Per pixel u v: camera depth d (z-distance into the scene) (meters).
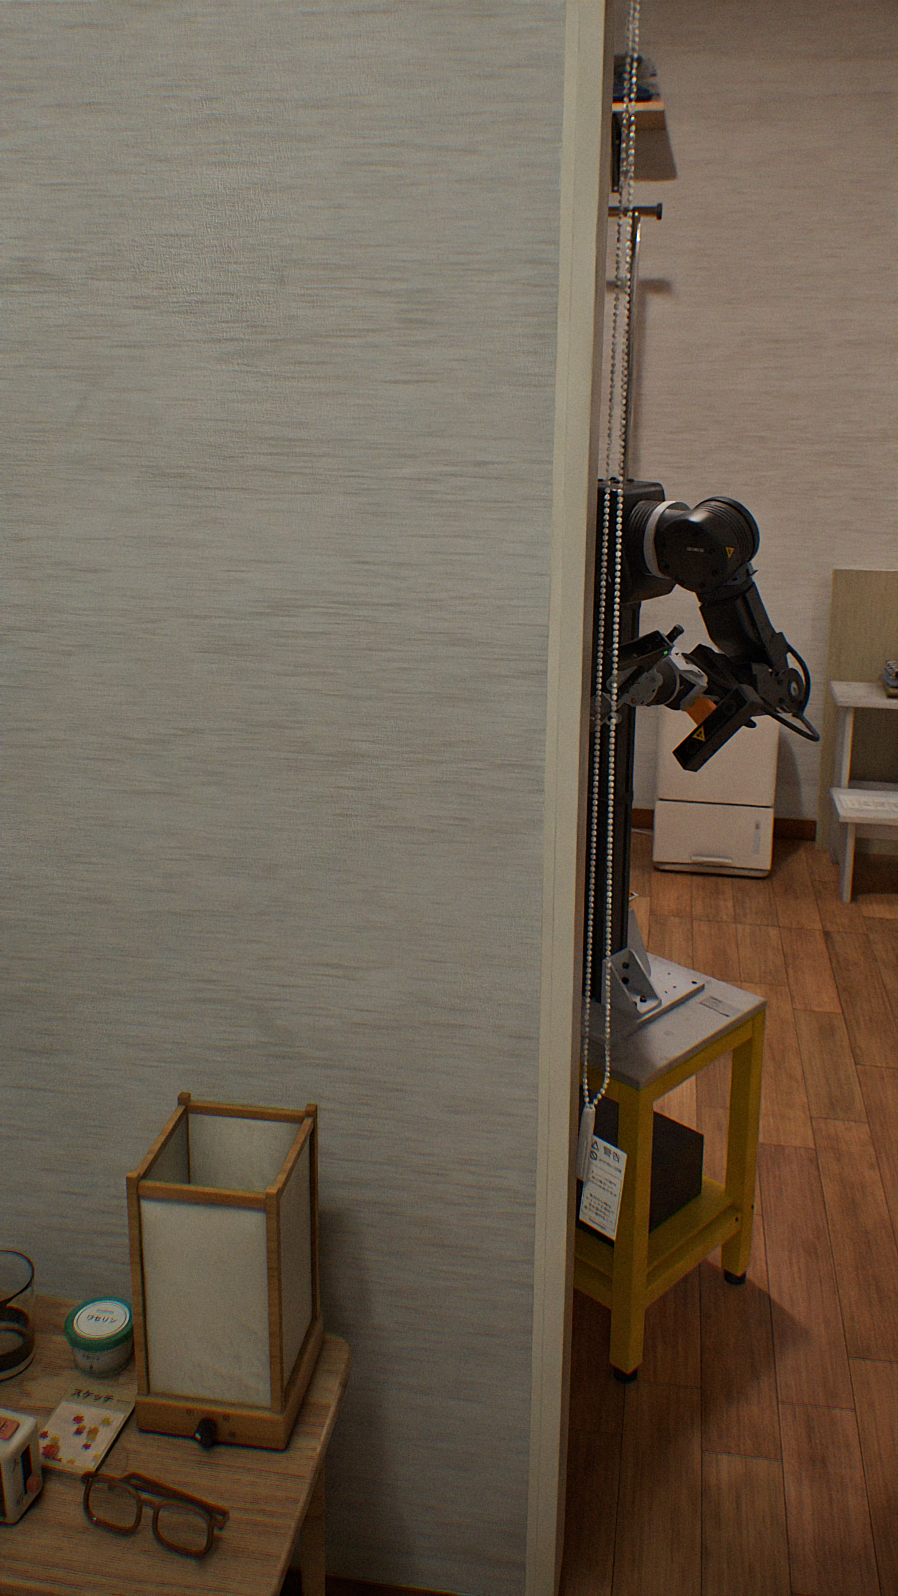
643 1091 1.836
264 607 1.314
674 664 1.625
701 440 3.758
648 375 3.740
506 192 1.190
